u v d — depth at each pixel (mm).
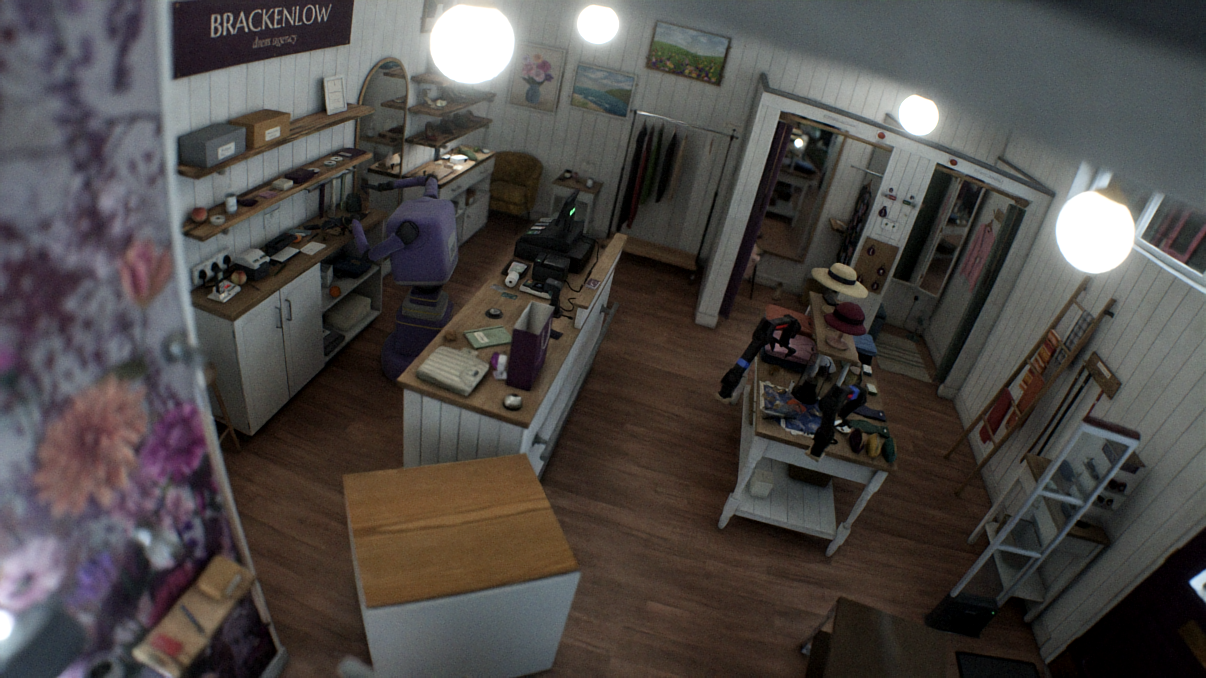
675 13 575
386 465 3396
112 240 1044
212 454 1469
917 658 2334
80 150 903
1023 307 4364
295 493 3062
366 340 4360
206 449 1540
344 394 3823
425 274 3653
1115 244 1488
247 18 2593
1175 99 472
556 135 6303
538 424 2927
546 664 2496
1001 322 4693
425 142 4771
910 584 3278
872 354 3793
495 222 6585
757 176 4776
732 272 5296
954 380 5159
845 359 3343
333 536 2896
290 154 3413
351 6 3404
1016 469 3866
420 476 2363
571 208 3660
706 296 5380
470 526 2208
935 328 6042
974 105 539
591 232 6724
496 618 2114
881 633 2445
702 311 5457
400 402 3877
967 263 5437
